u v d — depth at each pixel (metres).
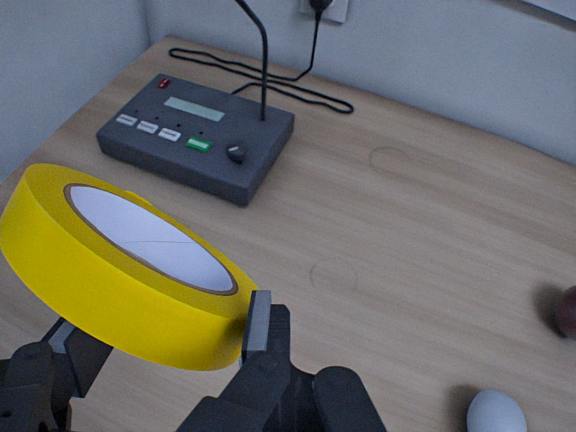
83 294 0.118
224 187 0.589
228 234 0.585
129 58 0.879
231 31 0.830
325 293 0.542
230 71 0.812
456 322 0.529
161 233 0.212
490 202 0.662
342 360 0.490
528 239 0.622
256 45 0.834
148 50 0.847
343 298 0.539
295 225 0.603
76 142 0.670
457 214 0.640
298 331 0.508
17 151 0.676
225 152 0.610
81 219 0.136
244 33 0.823
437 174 0.689
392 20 0.691
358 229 0.608
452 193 0.666
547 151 0.750
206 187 0.606
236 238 0.582
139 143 0.608
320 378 0.105
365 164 0.688
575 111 0.669
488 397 0.422
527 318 0.539
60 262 0.118
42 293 0.119
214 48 0.865
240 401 0.097
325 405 0.096
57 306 0.118
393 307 0.537
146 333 0.124
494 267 0.586
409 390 0.472
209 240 0.576
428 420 0.452
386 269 0.570
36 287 0.119
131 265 0.128
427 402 0.465
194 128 0.636
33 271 0.120
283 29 0.784
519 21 0.604
